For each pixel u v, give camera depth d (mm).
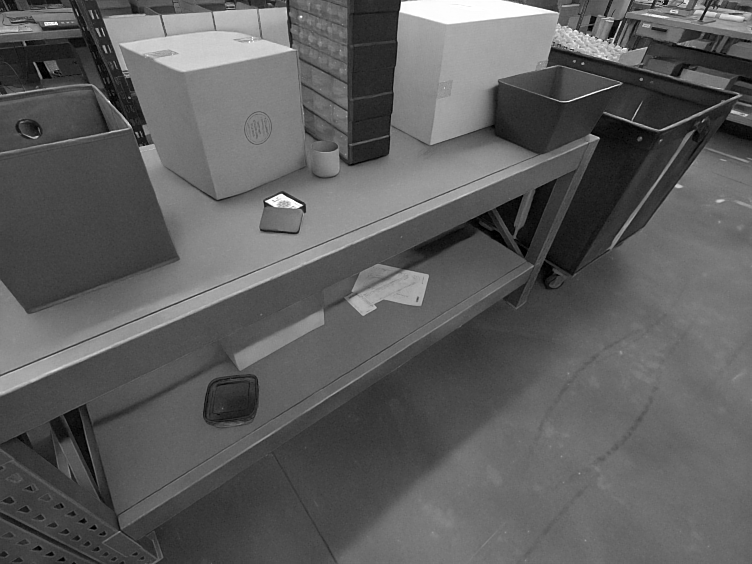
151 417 1170
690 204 2872
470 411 1560
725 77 3731
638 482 1387
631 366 1761
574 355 1792
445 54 1117
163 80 844
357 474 1362
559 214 1614
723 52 5984
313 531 1230
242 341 1223
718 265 2343
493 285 1677
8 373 604
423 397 1596
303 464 1379
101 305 714
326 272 887
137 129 2322
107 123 804
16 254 625
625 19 3956
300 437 1450
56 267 672
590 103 1255
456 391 1624
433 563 1182
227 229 903
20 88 3244
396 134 1355
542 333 1881
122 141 631
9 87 3249
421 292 1622
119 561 1031
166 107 901
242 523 1237
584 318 1968
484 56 1217
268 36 2623
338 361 1350
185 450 1104
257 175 1027
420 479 1360
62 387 635
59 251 662
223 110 871
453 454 1430
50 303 704
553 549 1224
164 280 770
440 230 1094
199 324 740
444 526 1257
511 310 1985
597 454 1455
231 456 1098
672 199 2915
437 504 1304
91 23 1938
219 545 1191
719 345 1877
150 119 997
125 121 648
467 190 1091
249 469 1358
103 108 766
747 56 5325
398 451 1428
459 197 1062
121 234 711
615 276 2223
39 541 802
